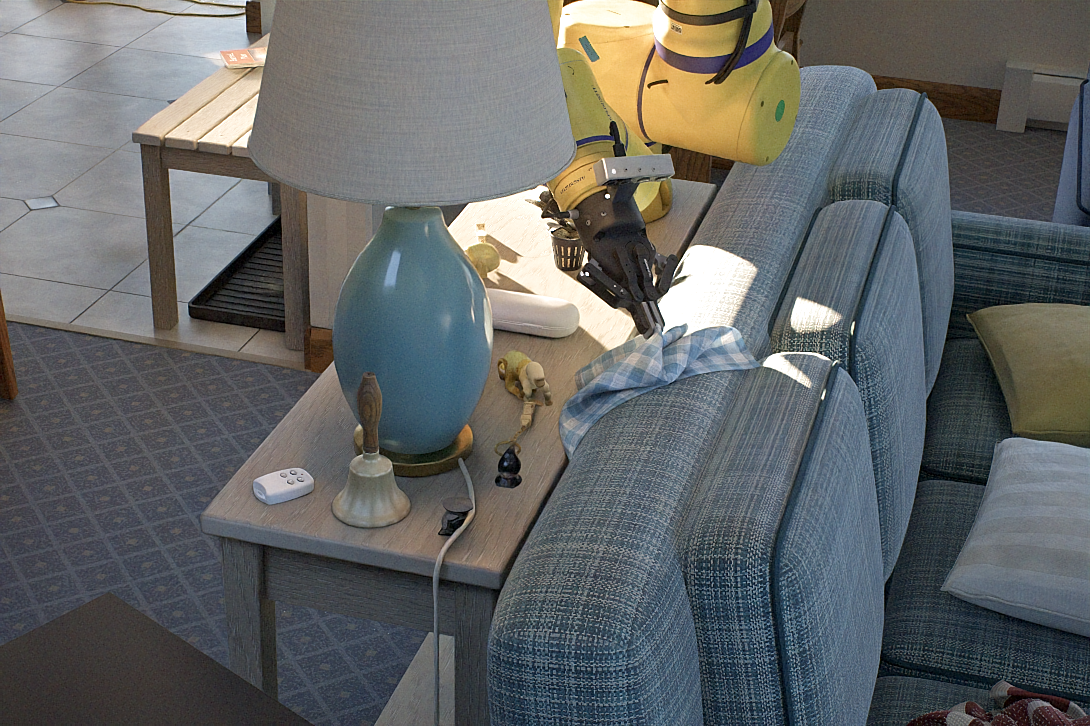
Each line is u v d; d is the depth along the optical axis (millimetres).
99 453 3530
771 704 1784
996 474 2512
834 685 1829
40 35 5807
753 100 2422
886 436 2218
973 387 2921
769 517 1778
